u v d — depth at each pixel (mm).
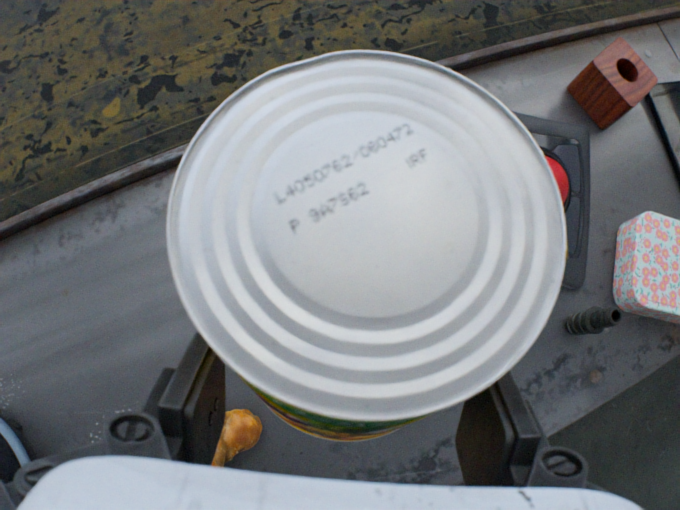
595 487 106
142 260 386
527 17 457
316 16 437
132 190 396
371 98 115
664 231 393
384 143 111
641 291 381
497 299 101
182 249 103
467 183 108
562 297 408
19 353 364
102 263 383
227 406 372
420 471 374
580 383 396
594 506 74
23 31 415
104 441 108
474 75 438
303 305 100
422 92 116
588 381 396
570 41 457
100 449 105
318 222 105
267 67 424
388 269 102
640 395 1163
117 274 383
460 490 78
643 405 1159
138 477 74
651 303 380
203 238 104
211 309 99
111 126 404
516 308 100
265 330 98
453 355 97
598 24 451
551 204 108
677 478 1129
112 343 373
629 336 407
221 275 101
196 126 409
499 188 108
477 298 100
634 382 399
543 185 109
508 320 99
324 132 112
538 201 108
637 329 408
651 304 380
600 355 401
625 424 1147
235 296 100
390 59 120
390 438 377
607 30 462
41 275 377
